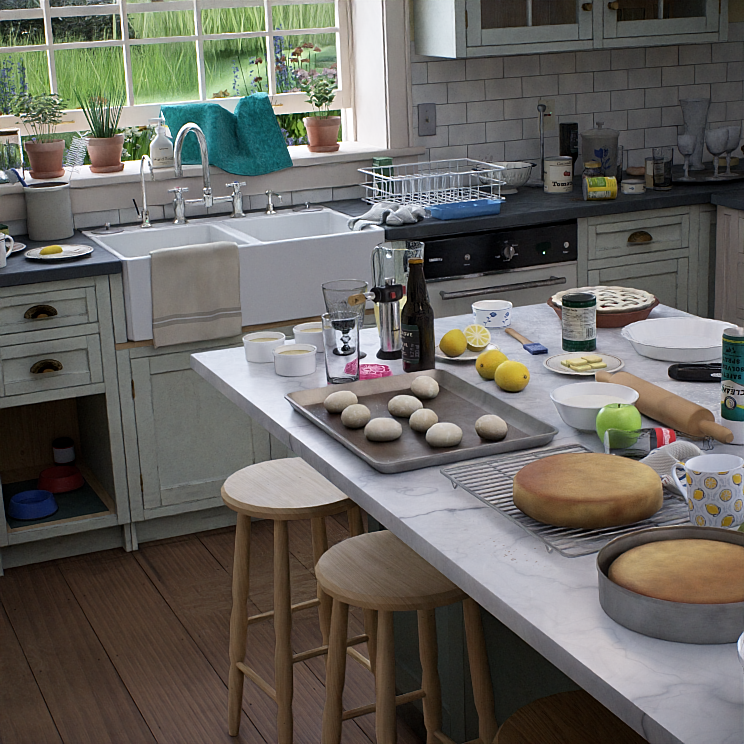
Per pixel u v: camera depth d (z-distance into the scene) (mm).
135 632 3826
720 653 1647
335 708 2754
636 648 1669
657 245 4856
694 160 5368
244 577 3154
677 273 4917
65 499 4442
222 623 3860
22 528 4230
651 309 3151
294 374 2845
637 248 4826
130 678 3575
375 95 5048
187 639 3774
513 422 2499
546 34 4810
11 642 3794
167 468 4342
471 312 4615
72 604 4013
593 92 5310
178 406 4309
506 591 1836
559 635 1709
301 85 4977
